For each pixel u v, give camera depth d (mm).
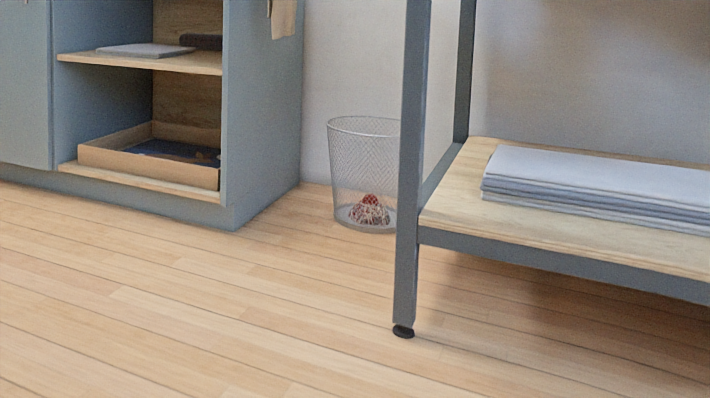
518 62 1841
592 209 1192
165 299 1374
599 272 1058
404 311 1230
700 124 1642
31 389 1065
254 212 1860
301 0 2087
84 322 1278
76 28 2035
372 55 2050
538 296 1411
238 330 1256
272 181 1968
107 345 1198
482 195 1292
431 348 1203
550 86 1806
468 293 1422
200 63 1783
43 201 1975
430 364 1152
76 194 2025
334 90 2125
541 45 1808
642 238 1101
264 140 1892
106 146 2122
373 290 1429
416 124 1185
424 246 1676
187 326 1268
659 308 1370
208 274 1493
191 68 1719
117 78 2244
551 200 1220
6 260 1557
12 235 1710
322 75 2141
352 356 1174
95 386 1076
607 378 1121
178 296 1387
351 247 1660
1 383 1080
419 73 1174
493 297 1405
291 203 1982
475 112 1912
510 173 1266
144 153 2117
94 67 2127
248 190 1813
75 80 2047
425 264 1567
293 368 1135
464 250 1163
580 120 1776
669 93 1668
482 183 1278
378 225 1753
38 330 1247
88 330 1249
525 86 1838
